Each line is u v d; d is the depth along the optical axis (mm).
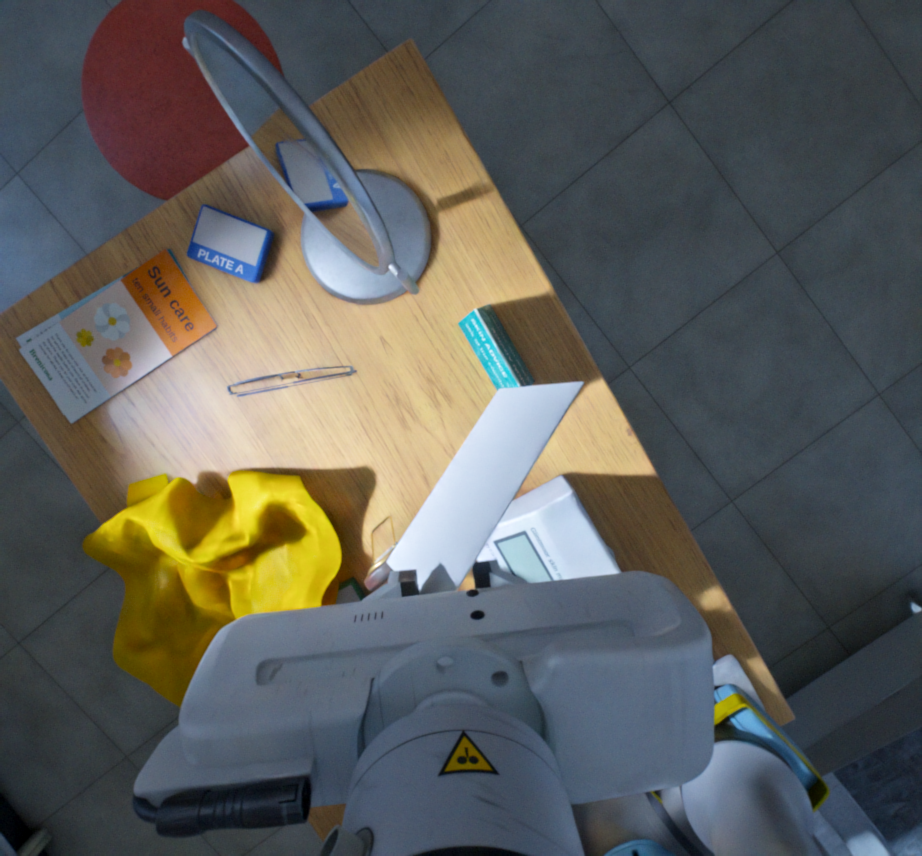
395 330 578
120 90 818
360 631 210
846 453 1331
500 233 561
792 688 1417
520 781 124
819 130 1233
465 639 176
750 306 1290
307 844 1519
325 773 168
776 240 1268
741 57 1217
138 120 823
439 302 572
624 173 1257
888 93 1219
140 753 1495
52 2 1241
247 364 587
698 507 1359
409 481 600
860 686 1239
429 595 234
